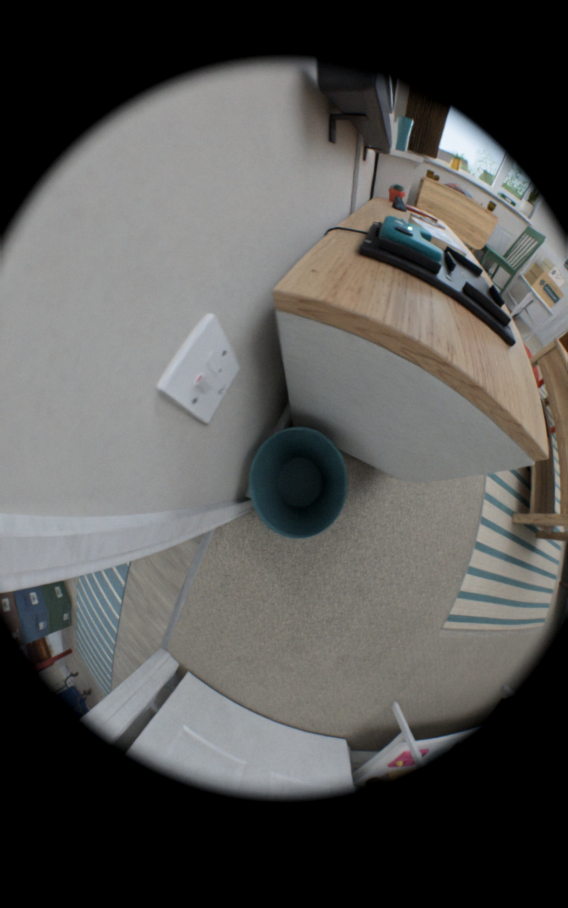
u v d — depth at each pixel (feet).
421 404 0.514
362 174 0.842
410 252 0.389
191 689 0.798
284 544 1.657
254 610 1.436
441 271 0.398
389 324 0.364
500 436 0.318
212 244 0.322
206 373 0.520
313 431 1.138
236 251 0.406
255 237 0.433
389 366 0.476
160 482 0.501
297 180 0.382
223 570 1.617
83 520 0.216
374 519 1.611
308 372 0.764
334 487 1.246
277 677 1.061
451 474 0.748
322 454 1.392
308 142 0.244
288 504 1.755
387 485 1.697
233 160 0.175
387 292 0.407
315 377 0.770
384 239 0.408
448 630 0.874
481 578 0.985
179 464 0.578
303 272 0.469
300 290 0.435
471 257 0.581
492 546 1.083
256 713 0.774
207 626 1.372
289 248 0.637
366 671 0.946
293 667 1.112
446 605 1.040
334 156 0.400
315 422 1.286
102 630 1.134
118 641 1.112
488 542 1.129
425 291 0.405
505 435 0.296
